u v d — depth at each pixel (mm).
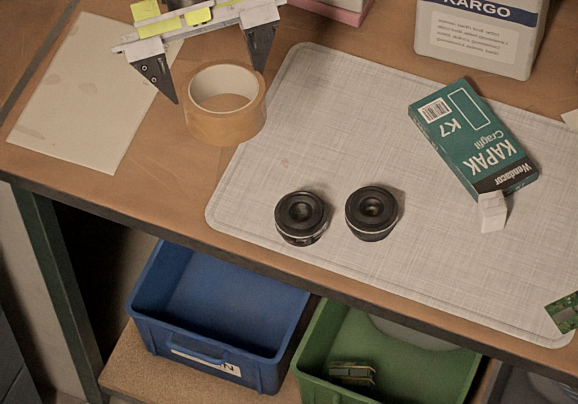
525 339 1828
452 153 1945
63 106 2035
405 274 1879
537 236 1902
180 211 1942
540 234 1904
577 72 2014
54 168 1983
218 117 1651
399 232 1911
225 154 1987
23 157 1994
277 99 2026
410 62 2057
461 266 1883
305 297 2498
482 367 2602
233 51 2076
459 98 1991
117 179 1971
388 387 2583
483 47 2002
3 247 2283
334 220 1924
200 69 1702
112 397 2736
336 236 1911
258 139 1993
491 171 1929
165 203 1950
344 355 2617
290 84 2039
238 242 1915
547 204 1927
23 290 2395
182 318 2665
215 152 1989
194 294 2689
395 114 2007
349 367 2547
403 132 1992
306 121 2006
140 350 2640
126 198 1955
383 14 2102
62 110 2031
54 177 1976
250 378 2543
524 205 1927
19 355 2426
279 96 2029
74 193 1962
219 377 2601
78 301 2397
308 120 2007
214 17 1664
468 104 1985
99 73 2062
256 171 1967
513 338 1833
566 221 1912
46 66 2072
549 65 2047
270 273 1911
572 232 1904
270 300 2678
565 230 1906
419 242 1903
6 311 2505
